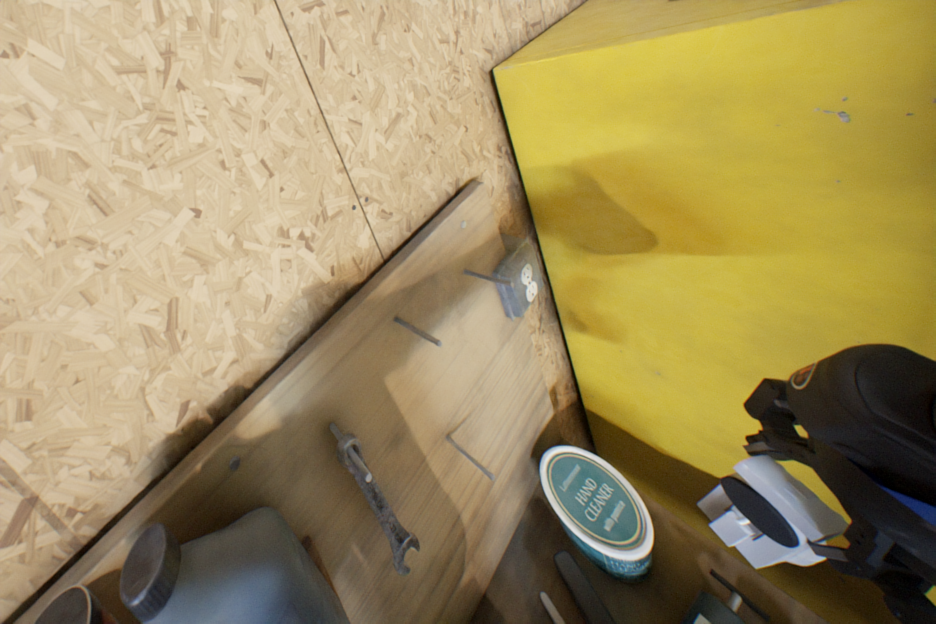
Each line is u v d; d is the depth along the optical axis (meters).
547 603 0.450
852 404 0.169
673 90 0.357
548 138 0.489
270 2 0.338
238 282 0.325
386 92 0.421
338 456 0.311
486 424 0.488
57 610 0.187
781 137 0.313
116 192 0.271
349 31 0.390
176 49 0.293
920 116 0.254
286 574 0.214
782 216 0.336
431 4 0.461
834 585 0.462
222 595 0.199
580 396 0.721
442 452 0.438
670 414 0.541
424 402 0.419
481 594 0.488
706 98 0.340
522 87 0.484
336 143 0.382
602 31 0.445
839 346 0.347
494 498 0.502
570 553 0.480
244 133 0.326
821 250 0.326
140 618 0.182
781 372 0.397
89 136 0.261
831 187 0.303
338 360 0.349
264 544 0.224
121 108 0.272
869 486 0.183
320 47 0.370
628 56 0.373
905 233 0.283
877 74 0.260
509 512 0.524
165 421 0.293
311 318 0.368
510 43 0.563
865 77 0.264
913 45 0.243
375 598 0.381
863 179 0.287
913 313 0.300
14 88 0.238
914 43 0.243
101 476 0.269
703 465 0.536
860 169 0.286
